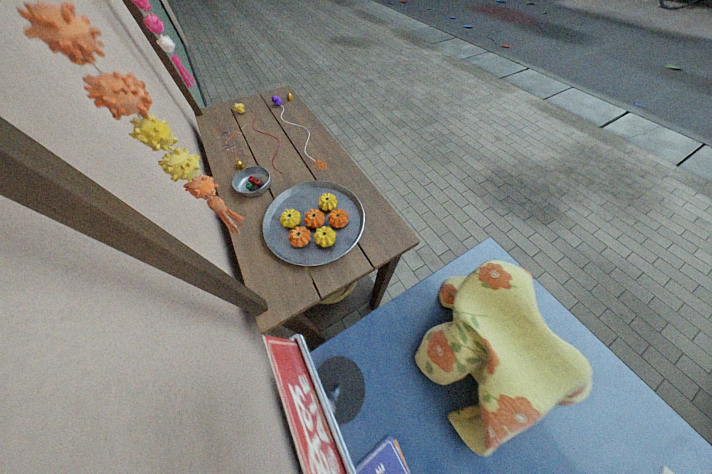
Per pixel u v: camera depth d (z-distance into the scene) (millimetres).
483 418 328
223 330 358
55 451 121
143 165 357
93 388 151
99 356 164
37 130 202
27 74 220
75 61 163
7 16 230
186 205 448
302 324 613
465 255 558
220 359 312
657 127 2120
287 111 842
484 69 2827
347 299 968
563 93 2483
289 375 173
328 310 943
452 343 368
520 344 362
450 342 371
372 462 352
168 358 225
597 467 351
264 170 630
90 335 165
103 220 154
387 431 375
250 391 351
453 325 385
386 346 446
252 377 379
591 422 381
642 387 408
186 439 202
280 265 491
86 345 159
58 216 138
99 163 260
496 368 331
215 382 278
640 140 2007
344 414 377
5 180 115
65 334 150
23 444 112
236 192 612
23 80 212
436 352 385
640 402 396
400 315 479
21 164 113
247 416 311
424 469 350
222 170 661
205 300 347
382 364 429
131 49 573
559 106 2330
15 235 149
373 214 570
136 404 174
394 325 468
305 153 705
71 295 165
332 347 445
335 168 666
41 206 130
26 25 250
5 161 110
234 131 769
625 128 2111
